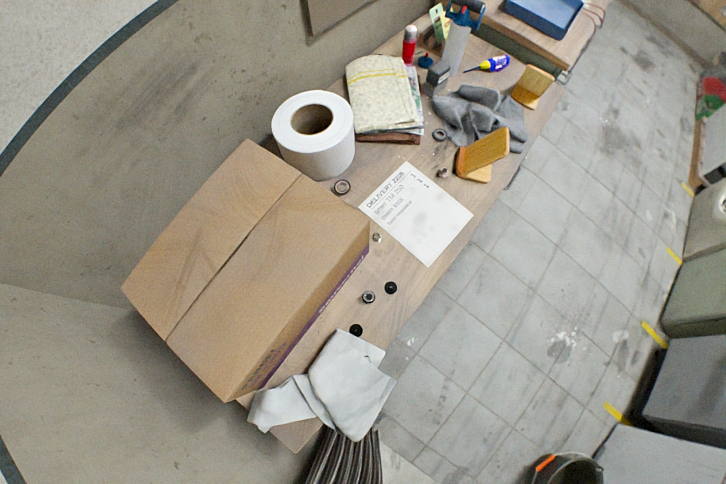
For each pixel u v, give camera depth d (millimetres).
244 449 499
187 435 413
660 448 841
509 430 1229
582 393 1248
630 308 1340
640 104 1710
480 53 705
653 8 1899
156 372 496
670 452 783
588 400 1237
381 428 1261
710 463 590
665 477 726
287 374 519
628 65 1828
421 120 616
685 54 1945
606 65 1814
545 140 1612
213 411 538
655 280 1370
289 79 575
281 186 433
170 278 404
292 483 502
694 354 945
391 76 625
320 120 584
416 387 1302
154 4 270
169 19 301
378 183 606
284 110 535
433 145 626
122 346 470
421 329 1367
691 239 1355
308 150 510
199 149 512
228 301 393
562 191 1523
